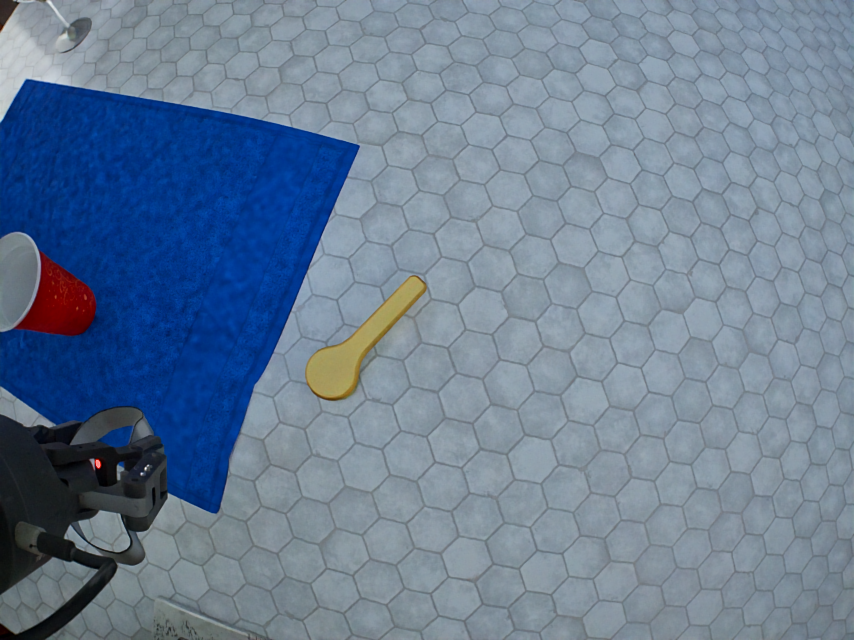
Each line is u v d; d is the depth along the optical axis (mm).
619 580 389
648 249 442
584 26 489
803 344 423
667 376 421
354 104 473
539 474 408
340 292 439
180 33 500
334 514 405
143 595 389
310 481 410
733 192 452
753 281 435
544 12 493
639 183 454
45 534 152
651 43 486
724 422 412
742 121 467
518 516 402
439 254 444
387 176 458
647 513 399
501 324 432
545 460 410
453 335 431
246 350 427
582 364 424
